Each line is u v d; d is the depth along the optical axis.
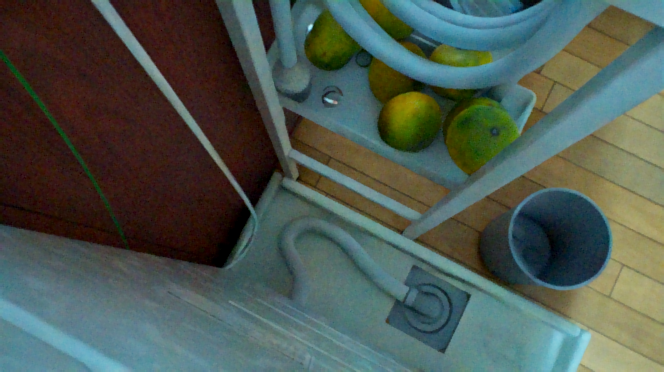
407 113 0.628
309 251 1.027
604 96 0.297
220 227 0.958
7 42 0.306
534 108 1.158
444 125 0.664
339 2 0.494
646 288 1.099
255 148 0.921
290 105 0.695
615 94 0.291
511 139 0.569
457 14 0.522
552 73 1.170
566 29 0.330
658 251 1.110
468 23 0.512
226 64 0.621
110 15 0.250
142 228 0.622
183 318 0.280
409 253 1.008
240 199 0.996
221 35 0.571
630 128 1.150
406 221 1.121
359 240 1.030
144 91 0.475
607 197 1.128
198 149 0.667
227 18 0.460
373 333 1.003
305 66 0.657
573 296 1.096
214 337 0.273
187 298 0.352
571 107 0.332
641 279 1.101
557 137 0.368
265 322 0.443
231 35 0.493
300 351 0.381
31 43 0.323
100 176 0.475
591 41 1.181
